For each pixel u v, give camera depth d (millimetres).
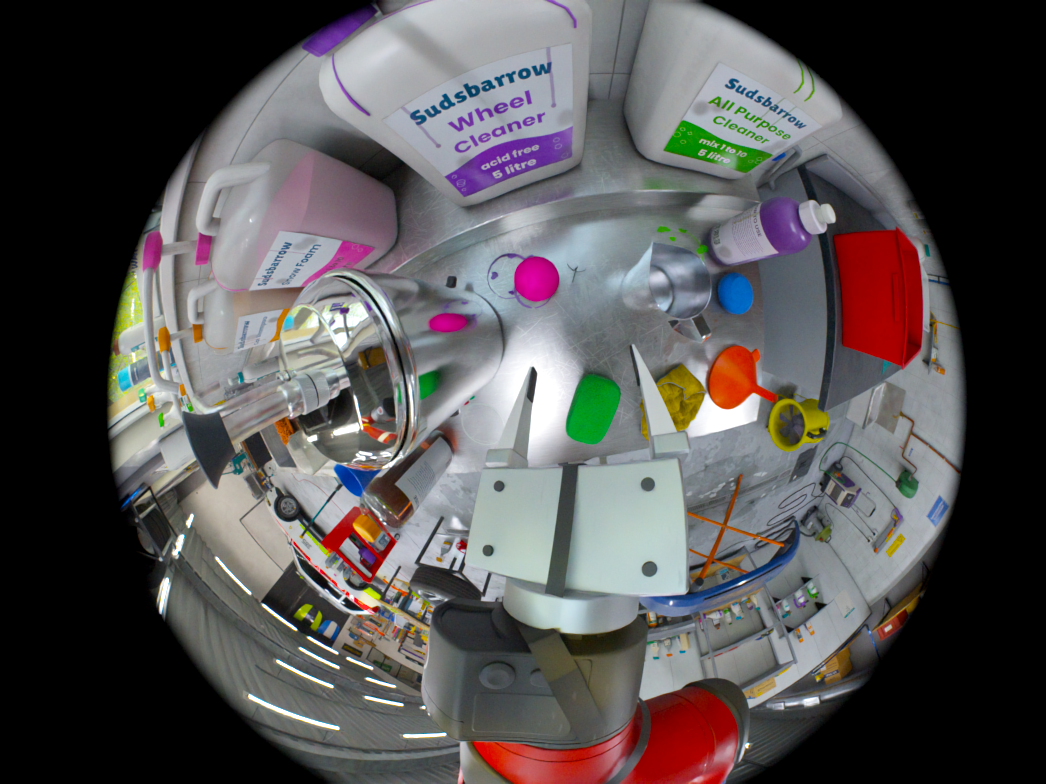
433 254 260
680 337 287
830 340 212
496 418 381
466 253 281
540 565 78
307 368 99
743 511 1500
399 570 2874
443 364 158
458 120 70
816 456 1140
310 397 99
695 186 156
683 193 170
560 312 302
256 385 522
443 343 157
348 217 136
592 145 157
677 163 138
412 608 4997
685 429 342
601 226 244
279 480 3278
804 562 1076
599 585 64
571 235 256
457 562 2356
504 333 324
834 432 994
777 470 1277
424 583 1165
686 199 184
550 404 358
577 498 89
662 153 129
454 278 265
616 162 165
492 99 58
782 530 1556
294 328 89
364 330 97
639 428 354
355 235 163
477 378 244
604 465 92
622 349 309
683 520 65
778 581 1171
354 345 94
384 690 1803
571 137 116
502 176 161
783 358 405
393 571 3247
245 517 2446
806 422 719
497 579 2402
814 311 242
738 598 1202
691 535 1673
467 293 255
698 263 169
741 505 1471
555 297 294
